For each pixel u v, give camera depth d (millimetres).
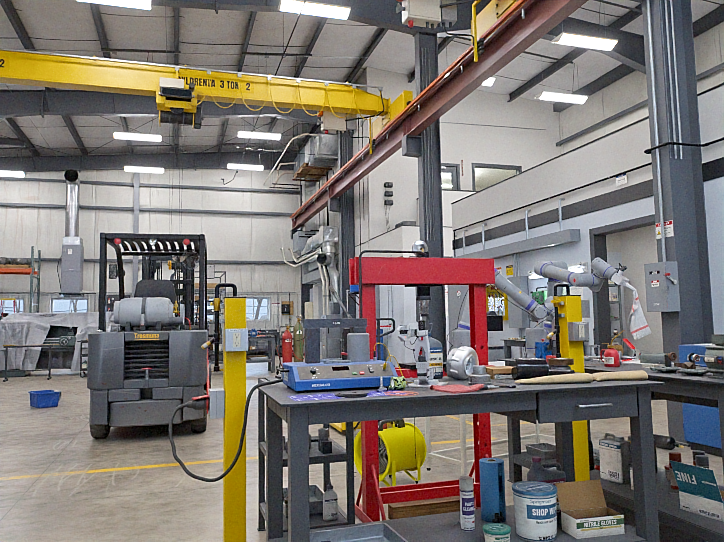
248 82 11820
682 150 5996
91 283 21484
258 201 23497
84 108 15697
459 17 12305
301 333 14070
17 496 4287
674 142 5755
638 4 12766
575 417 2624
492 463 2968
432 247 11663
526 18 7824
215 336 2931
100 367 6127
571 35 11791
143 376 6623
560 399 2611
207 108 16626
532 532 2677
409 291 13673
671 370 3152
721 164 5698
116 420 6114
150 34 13418
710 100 5837
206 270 8010
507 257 9384
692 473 3003
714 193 5783
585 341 7457
